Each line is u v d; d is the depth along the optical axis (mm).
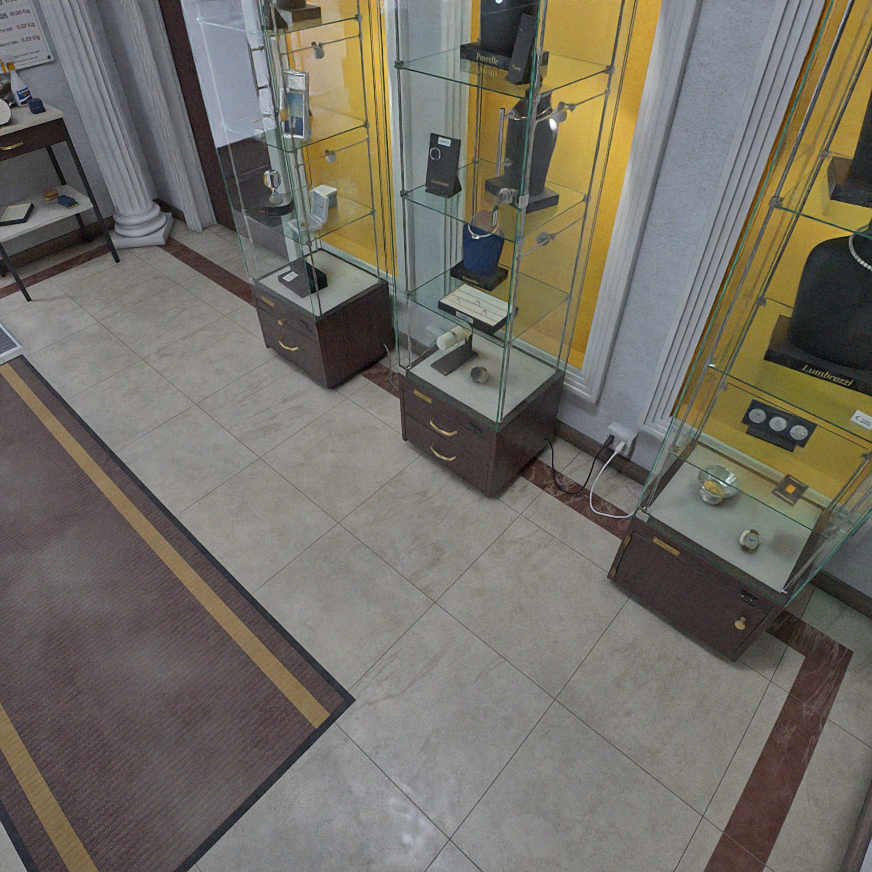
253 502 2058
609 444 2031
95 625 1726
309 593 1815
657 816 1392
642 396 1908
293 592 1817
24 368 2562
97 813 1381
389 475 2147
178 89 2951
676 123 1375
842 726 1530
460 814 1399
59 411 2370
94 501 2050
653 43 1295
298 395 2444
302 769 1467
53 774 1439
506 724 1547
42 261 3224
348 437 2278
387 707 1578
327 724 1544
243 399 2427
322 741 1515
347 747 1506
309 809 1404
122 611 1760
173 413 2368
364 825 1381
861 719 1541
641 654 1680
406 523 2000
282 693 1597
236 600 1791
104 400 2422
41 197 3017
